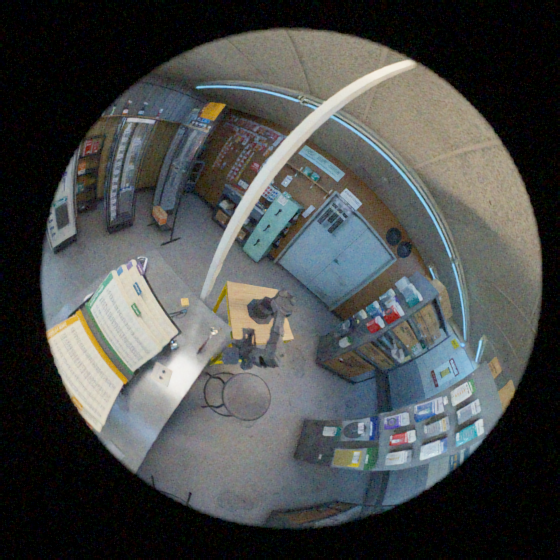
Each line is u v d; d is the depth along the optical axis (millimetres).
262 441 829
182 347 457
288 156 308
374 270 2882
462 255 767
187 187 2600
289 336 1008
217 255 501
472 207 330
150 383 256
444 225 800
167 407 240
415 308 1256
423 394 1425
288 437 990
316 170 2173
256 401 674
